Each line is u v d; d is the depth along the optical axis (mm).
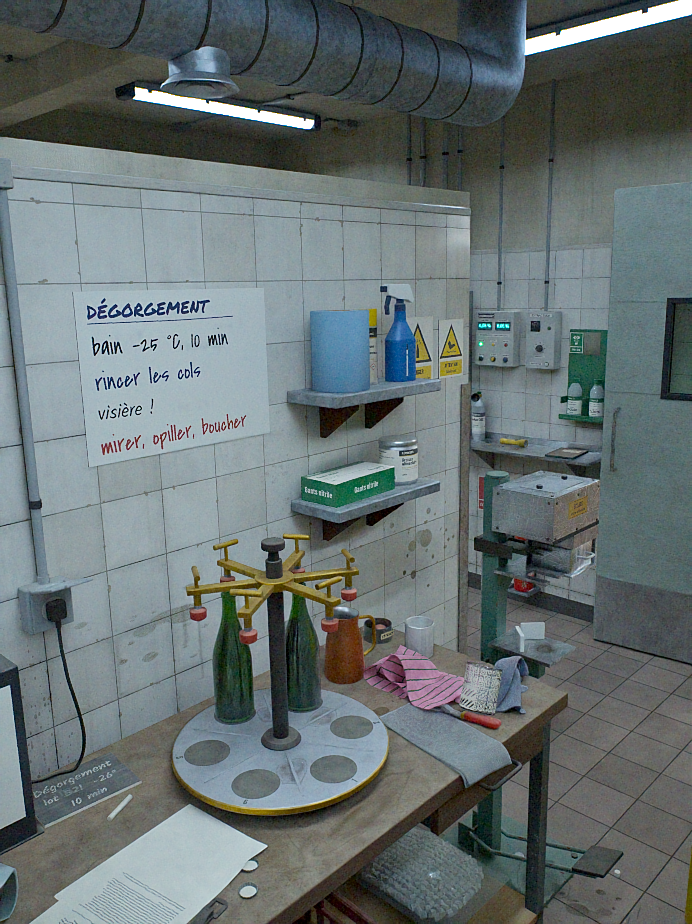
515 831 2658
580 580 4308
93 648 1720
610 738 3212
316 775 1539
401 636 2252
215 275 1822
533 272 4193
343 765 1569
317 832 1450
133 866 1372
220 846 1417
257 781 1524
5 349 1497
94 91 3309
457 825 2694
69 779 1614
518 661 1966
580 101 3867
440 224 2391
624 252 3637
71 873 1361
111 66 2955
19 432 1538
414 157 4602
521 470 4451
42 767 1670
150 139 4738
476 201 4365
